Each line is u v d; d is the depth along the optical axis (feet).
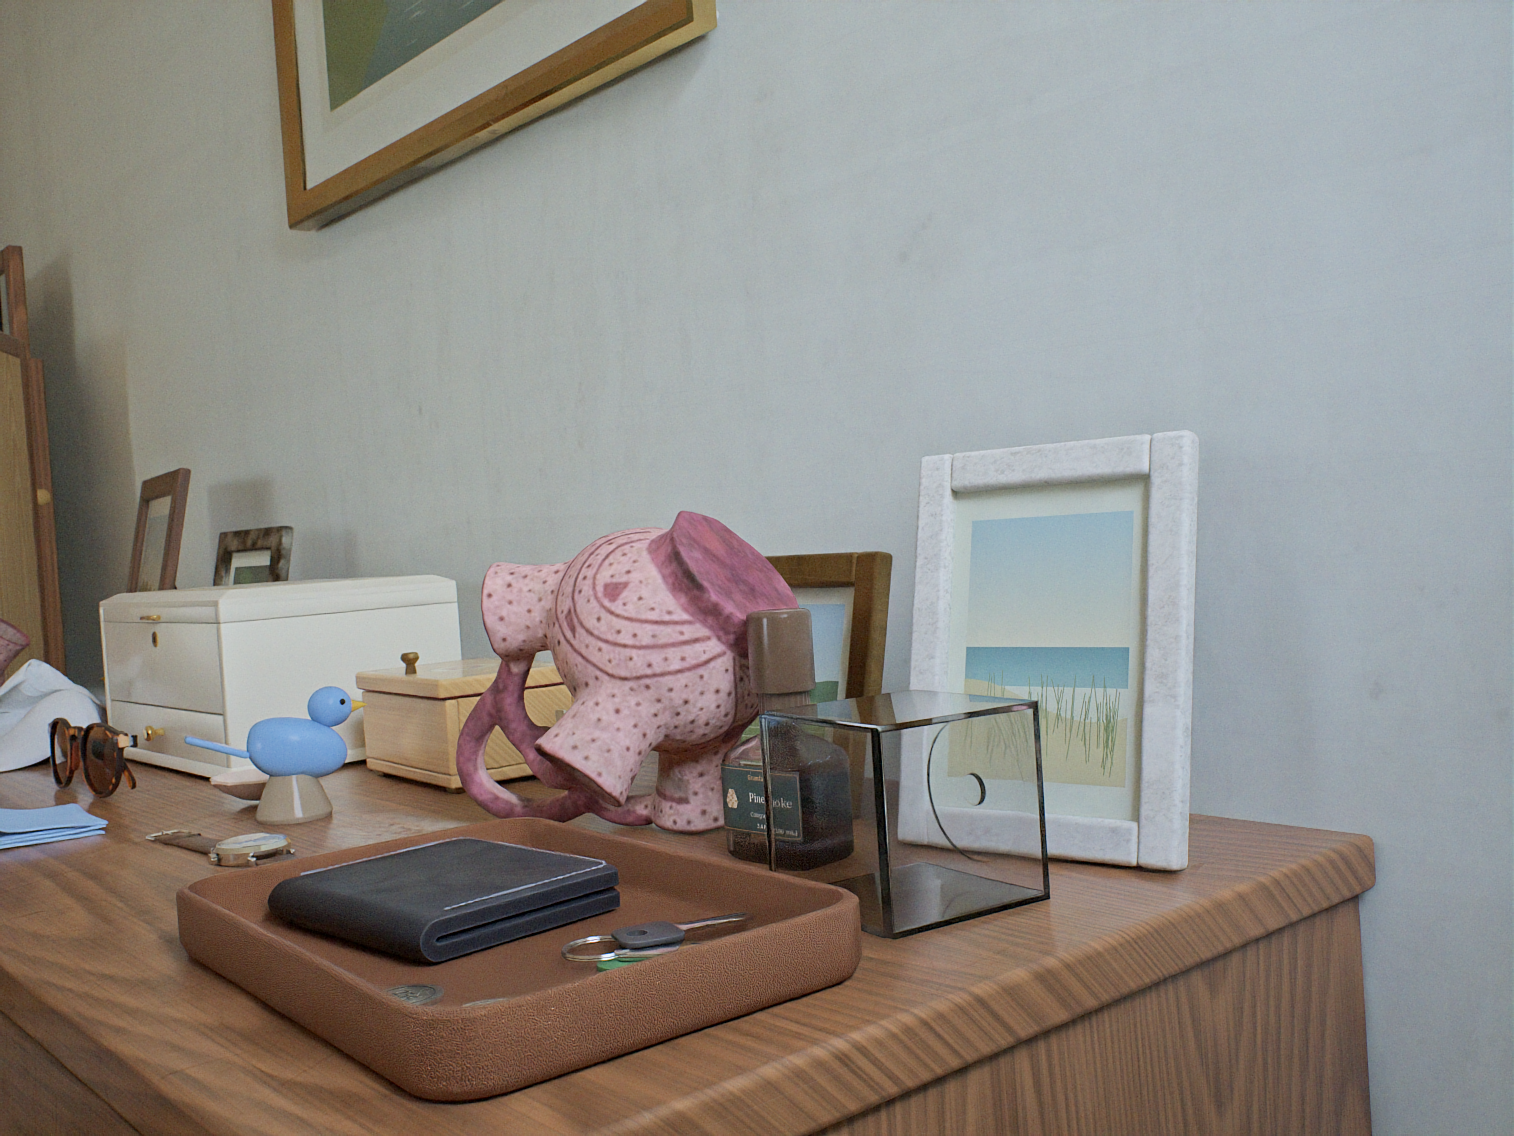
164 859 2.406
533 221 3.611
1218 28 2.138
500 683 2.363
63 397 6.894
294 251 4.734
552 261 3.556
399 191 4.146
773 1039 1.363
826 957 1.484
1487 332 1.873
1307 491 2.078
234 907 1.867
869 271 2.724
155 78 5.635
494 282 3.775
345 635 3.346
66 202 6.650
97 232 6.324
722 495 3.106
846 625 2.457
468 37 3.669
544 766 2.313
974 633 2.137
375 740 3.144
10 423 6.057
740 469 3.053
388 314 4.249
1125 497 2.007
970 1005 1.463
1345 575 2.043
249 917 1.874
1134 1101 1.683
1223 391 2.171
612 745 2.111
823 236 2.813
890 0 2.638
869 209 2.713
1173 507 1.931
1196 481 1.944
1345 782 2.063
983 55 2.480
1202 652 2.228
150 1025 1.528
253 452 5.116
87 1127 1.715
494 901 1.680
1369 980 2.055
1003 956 1.573
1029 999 1.524
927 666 2.154
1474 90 1.866
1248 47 2.103
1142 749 1.912
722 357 3.075
